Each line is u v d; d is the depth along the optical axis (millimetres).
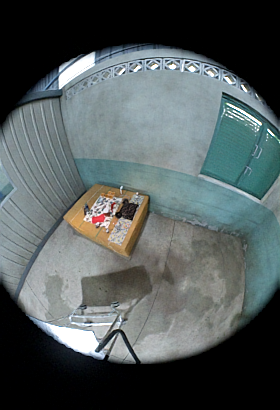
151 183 1449
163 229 1716
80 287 927
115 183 1735
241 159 708
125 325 612
